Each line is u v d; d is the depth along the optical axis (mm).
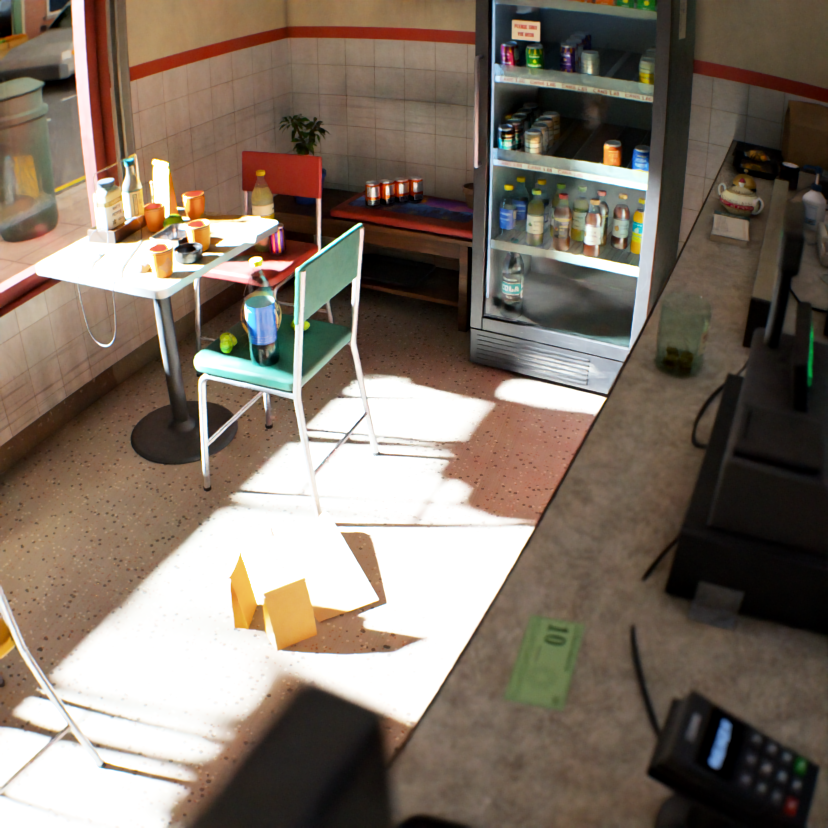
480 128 2830
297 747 250
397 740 1877
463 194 3720
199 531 2526
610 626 945
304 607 2111
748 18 2739
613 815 720
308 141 3933
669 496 1151
